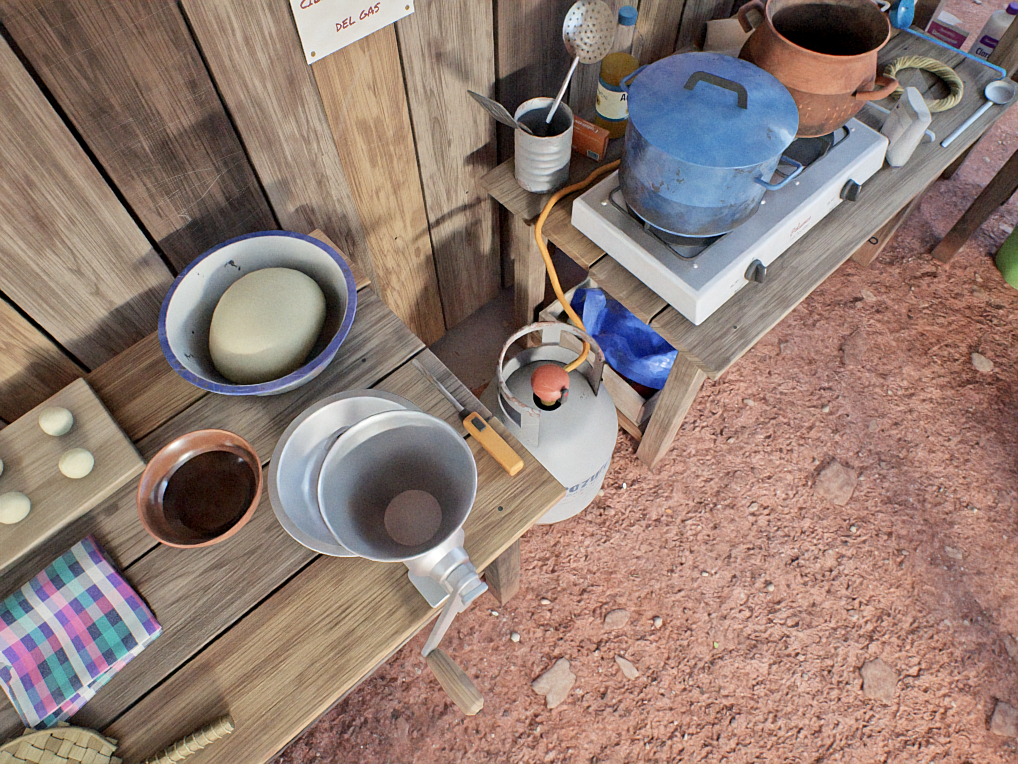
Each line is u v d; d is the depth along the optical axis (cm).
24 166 81.4
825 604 154.9
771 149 97.5
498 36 122.8
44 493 88.9
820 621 153.1
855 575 158.0
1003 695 145.2
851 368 184.6
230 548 87.2
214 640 82.8
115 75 81.8
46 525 86.8
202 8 83.4
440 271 163.1
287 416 96.2
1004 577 157.7
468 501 58.5
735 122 98.5
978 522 164.1
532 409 114.6
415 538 66.3
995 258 202.2
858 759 139.7
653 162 101.5
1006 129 230.0
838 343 188.5
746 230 117.5
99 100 82.5
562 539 162.4
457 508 62.0
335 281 100.0
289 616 83.2
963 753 140.1
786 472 170.5
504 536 88.0
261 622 82.9
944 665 148.3
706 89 101.5
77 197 88.8
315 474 91.5
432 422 61.5
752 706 144.8
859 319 192.6
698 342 116.0
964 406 179.3
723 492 168.0
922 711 144.0
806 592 156.1
